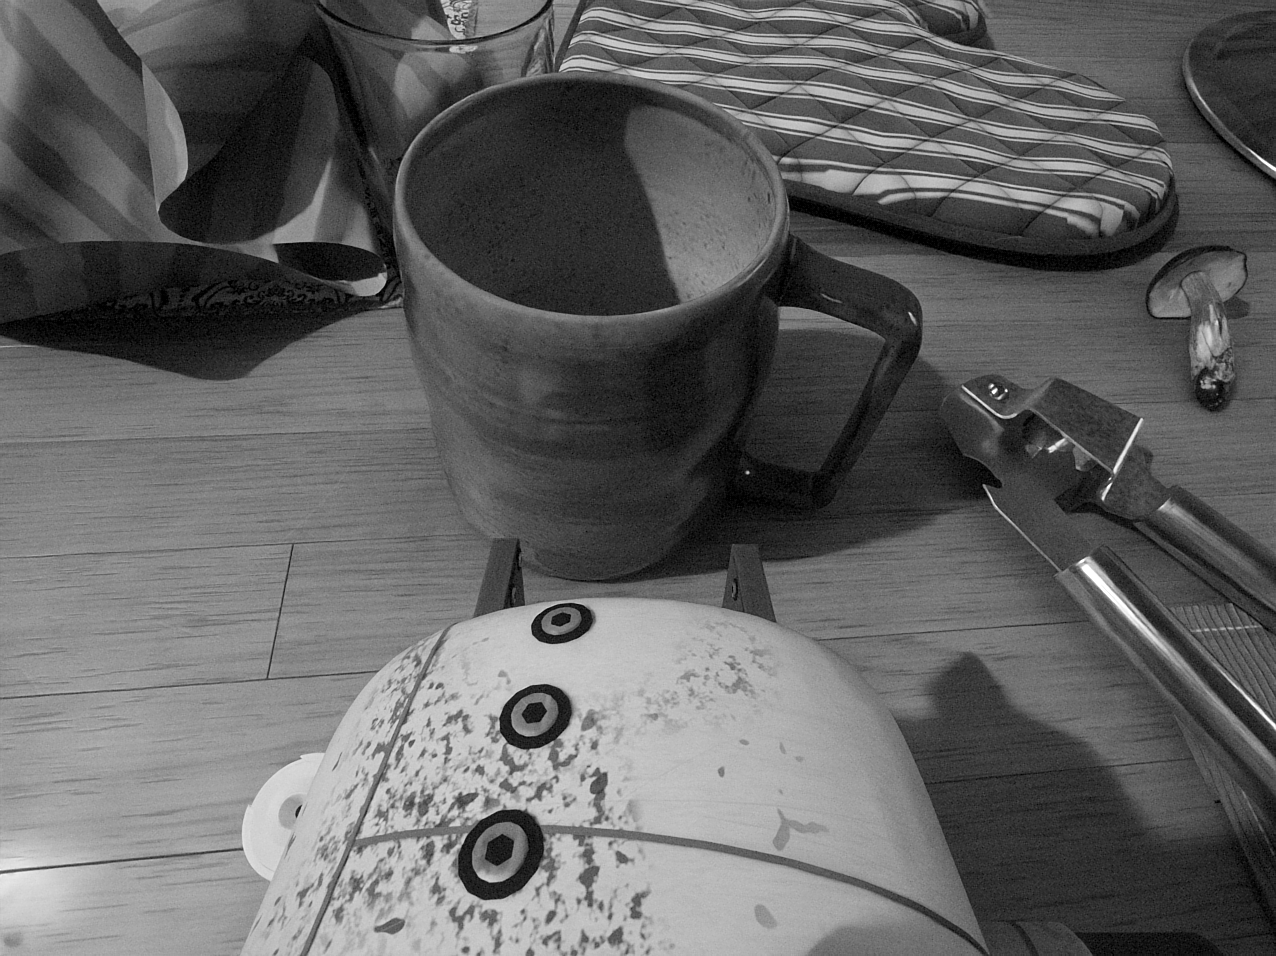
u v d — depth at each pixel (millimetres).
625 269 215
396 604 202
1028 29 412
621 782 58
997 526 230
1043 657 207
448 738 64
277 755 179
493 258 196
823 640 205
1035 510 218
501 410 140
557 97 164
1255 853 180
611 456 146
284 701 186
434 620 200
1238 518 238
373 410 237
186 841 168
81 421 227
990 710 197
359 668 192
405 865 54
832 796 61
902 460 241
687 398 139
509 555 104
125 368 239
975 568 221
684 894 51
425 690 70
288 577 204
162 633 193
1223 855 182
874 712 76
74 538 206
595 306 232
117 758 176
